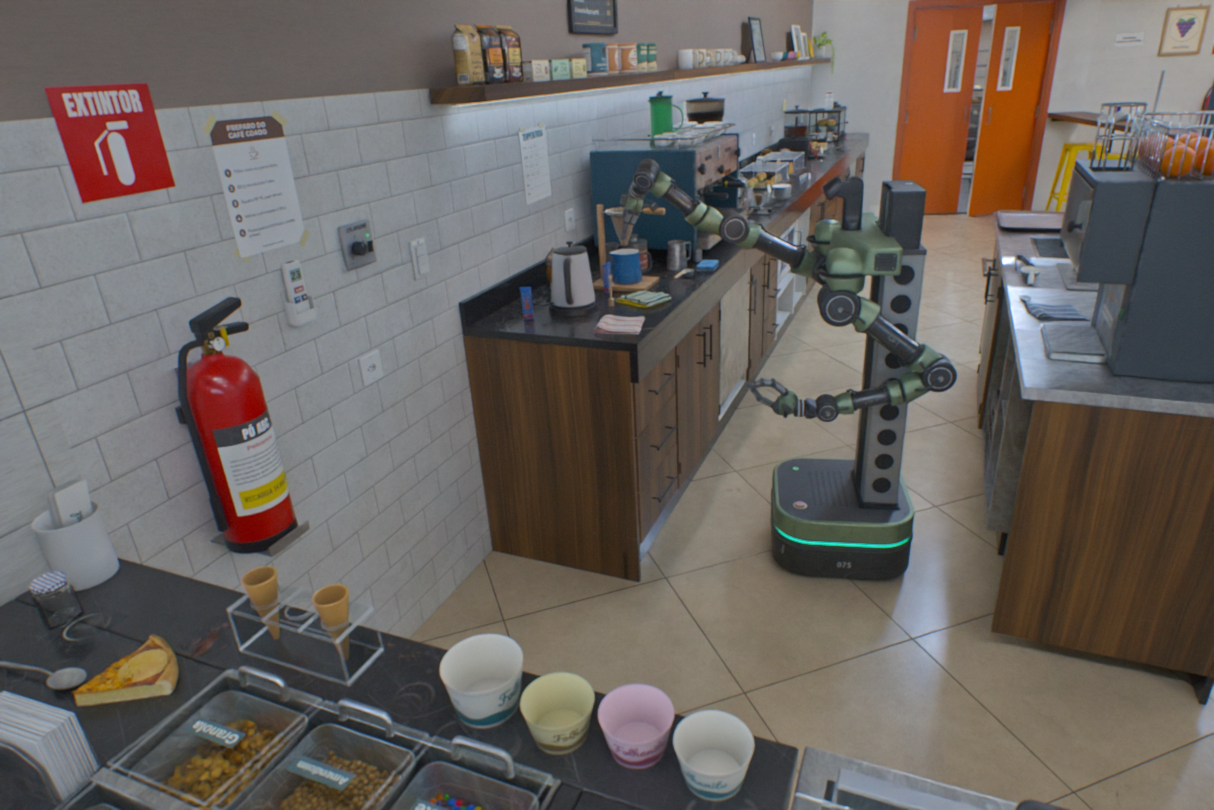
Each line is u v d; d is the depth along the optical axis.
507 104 2.719
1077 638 2.191
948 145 8.294
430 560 2.600
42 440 1.401
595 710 1.053
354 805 1.008
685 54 4.063
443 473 2.612
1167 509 1.959
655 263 3.307
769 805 0.906
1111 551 2.056
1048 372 2.052
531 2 2.790
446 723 1.045
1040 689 2.205
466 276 2.605
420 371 2.428
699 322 3.089
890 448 2.561
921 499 3.167
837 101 8.244
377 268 2.186
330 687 1.118
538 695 1.034
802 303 5.720
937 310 5.439
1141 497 1.972
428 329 2.441
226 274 1.723
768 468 3.470
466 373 2.673
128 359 1.534
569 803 0.922
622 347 2.394
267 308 1.841
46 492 1.300
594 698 1.073
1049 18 7.678
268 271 1.831
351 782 1.034
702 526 3.064
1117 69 7.686
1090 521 2.046
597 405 2.517
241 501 1.652
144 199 1.527
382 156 2.152
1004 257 3.184
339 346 2.081
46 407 1.401
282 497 1.719
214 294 1.701
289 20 1.804
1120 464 1.960
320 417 2.045
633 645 2.456
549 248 3.136
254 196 1.768
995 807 0.911
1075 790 1.904
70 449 1.449
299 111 1.862
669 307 2.702
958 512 3.064
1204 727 2.056
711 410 3.429
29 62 1.311
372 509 2.287
